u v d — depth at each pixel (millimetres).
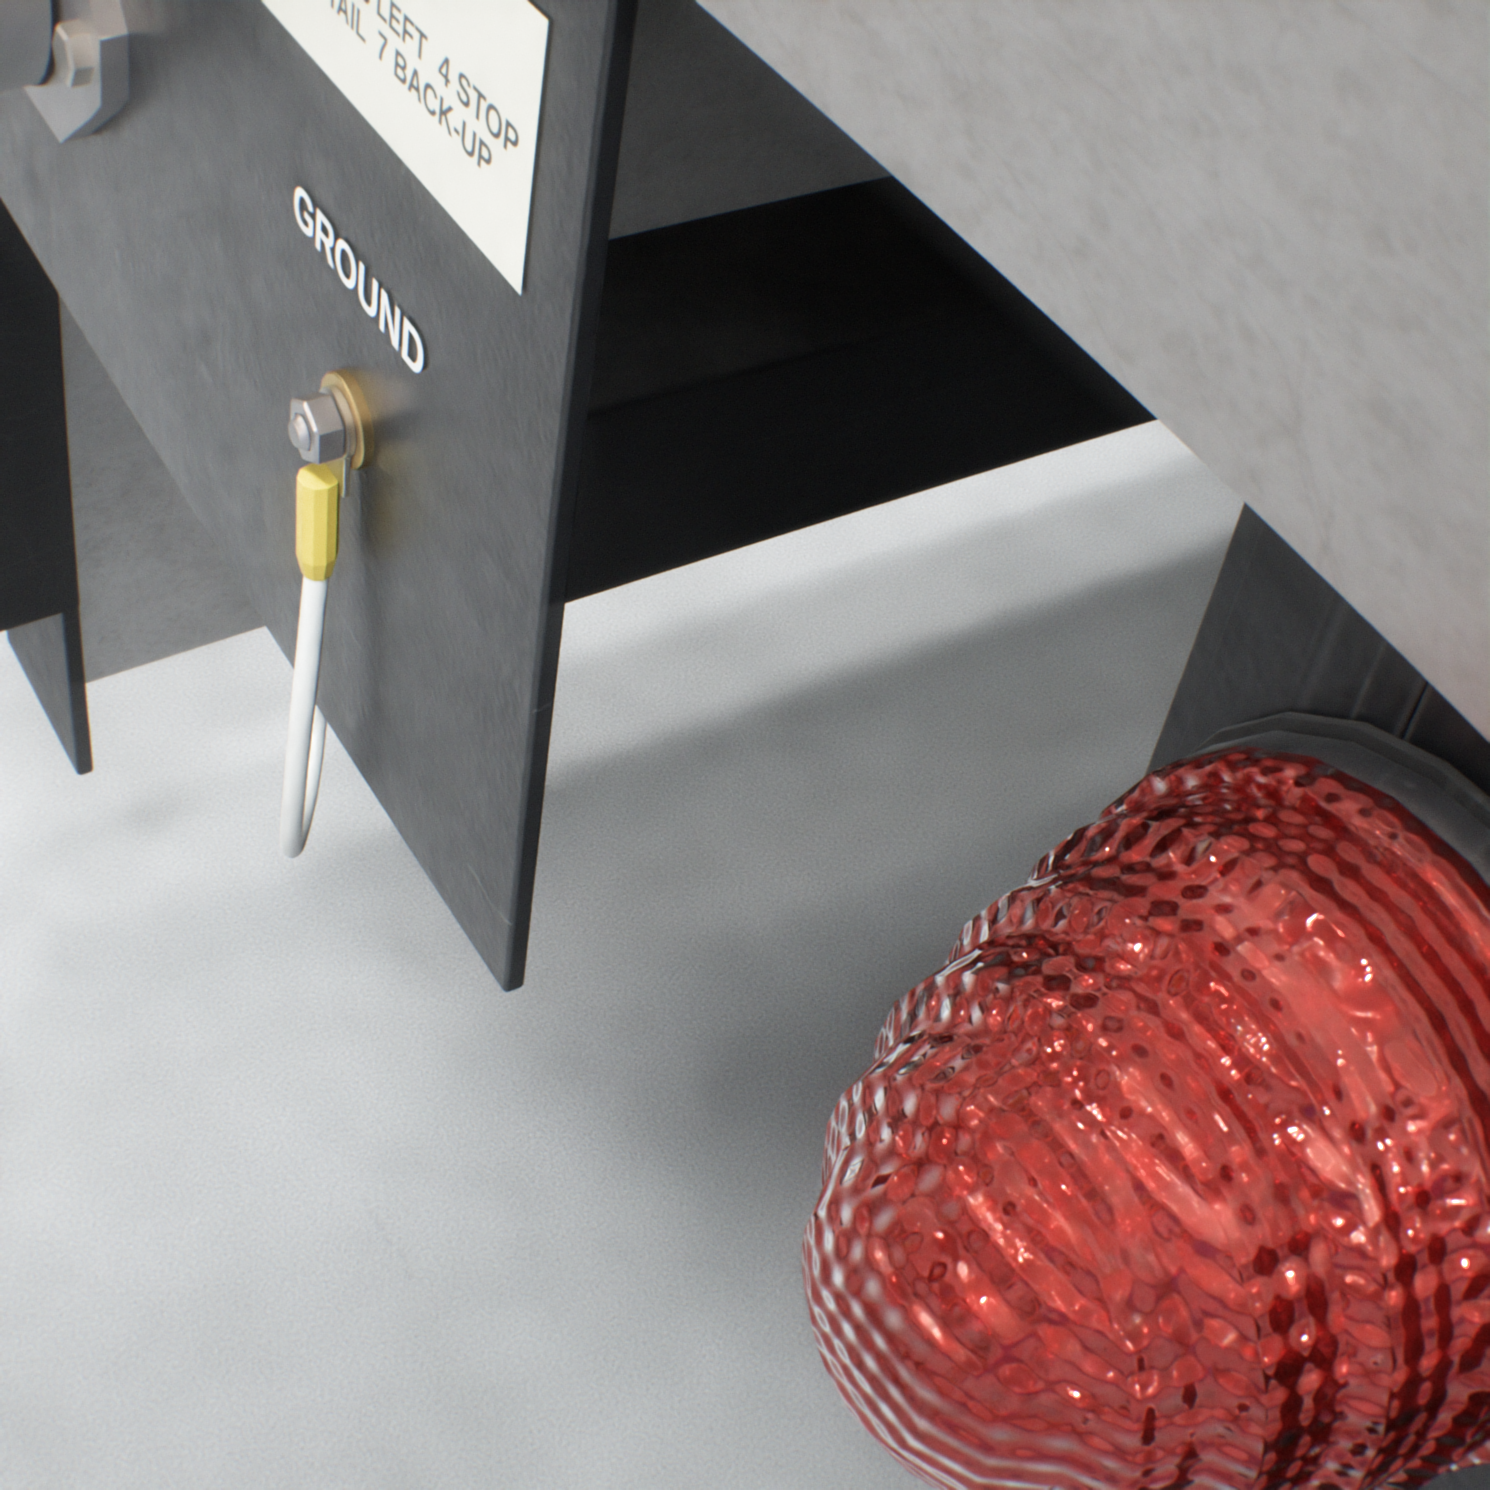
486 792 355
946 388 957
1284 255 168
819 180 1310
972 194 198
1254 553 186
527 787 342
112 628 1248
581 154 266
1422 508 164
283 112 343
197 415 425
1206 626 194
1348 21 154
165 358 433
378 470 353
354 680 392
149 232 419
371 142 318
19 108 477
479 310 304
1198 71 169
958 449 990
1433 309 156
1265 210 168
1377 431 165
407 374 331
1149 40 172
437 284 313
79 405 1130
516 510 313
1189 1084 202
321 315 354
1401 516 166
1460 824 169
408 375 331
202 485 436
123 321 451
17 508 1046
